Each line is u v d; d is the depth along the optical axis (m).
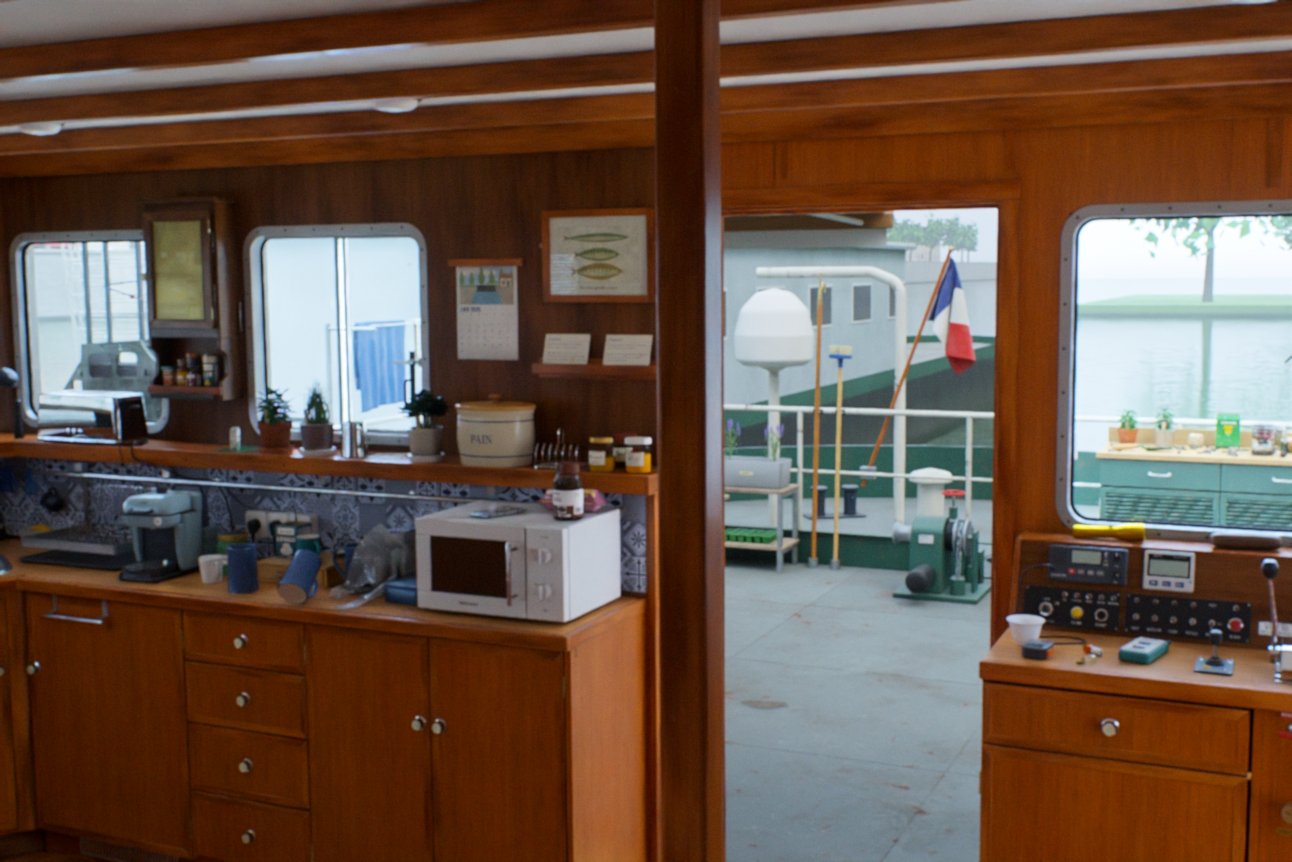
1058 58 3.102
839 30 2.715
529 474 4.101
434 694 3.846
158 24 2.586
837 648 6.959
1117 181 3.595
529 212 4.287
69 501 4.937
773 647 6.988
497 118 3.796
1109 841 3.224
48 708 4.448
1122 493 7.655
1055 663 3.276
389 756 3.929
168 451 4.646
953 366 8.567
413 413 4.318
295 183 4.627
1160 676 3.165
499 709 3.767
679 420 1.396
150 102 3.481
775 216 6.202
